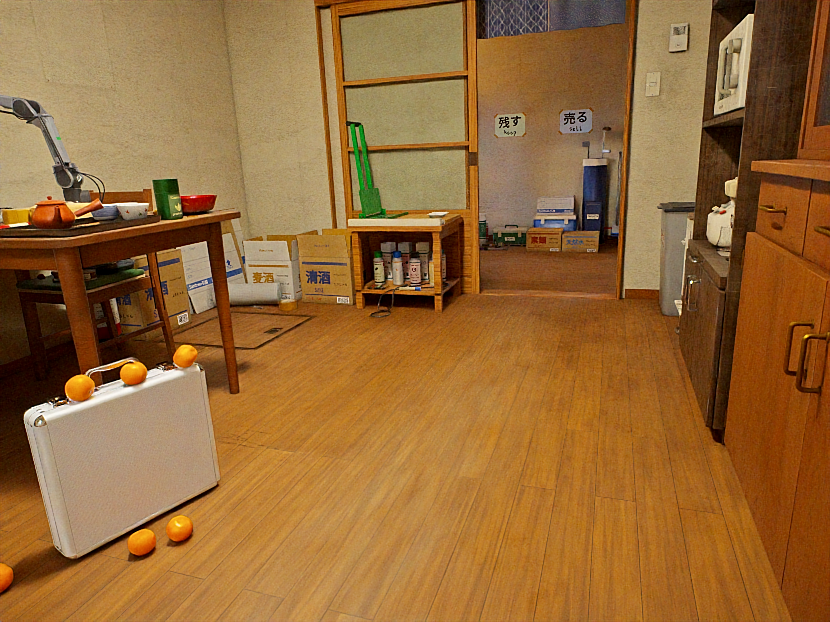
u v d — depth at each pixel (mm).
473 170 3500
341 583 1205
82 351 1570
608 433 1799
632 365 2361
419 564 1252
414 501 1483
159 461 1426
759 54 1422
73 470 1265
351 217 3848
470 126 3437
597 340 2693
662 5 2998
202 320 3338
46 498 1278
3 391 2361
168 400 1424
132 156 3139
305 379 2356
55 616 1147
